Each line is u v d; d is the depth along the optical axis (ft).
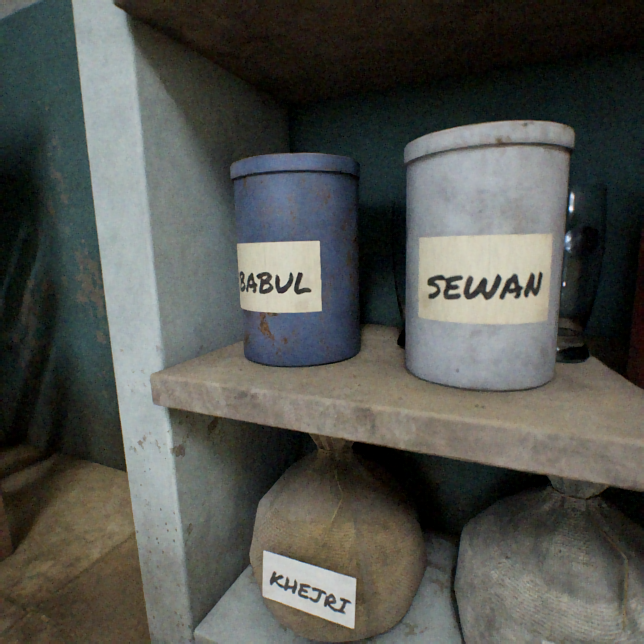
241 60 1.597
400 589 1.555
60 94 2.854
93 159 1.426
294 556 1.524
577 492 1.332
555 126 1.028
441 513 2.222
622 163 1.633
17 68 2.993
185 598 1.645
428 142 1.118
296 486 1.668
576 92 1.653
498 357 1.123
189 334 1.581
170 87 1.429
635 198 1.635
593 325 1.774
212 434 1.734
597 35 1.455
